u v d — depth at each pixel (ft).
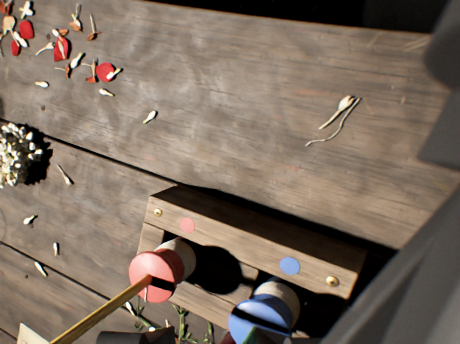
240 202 1.343
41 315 1.959
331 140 1.174
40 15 1.588
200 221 1.200
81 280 1.780
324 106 1.165
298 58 1.173
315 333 1.103
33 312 1.983
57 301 1.883
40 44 1.618
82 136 1.610
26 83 1.697
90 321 0.903
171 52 1.354
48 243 1.835
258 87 1.240
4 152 1.672
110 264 1.678
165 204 1.247
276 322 0.970
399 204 1.128
